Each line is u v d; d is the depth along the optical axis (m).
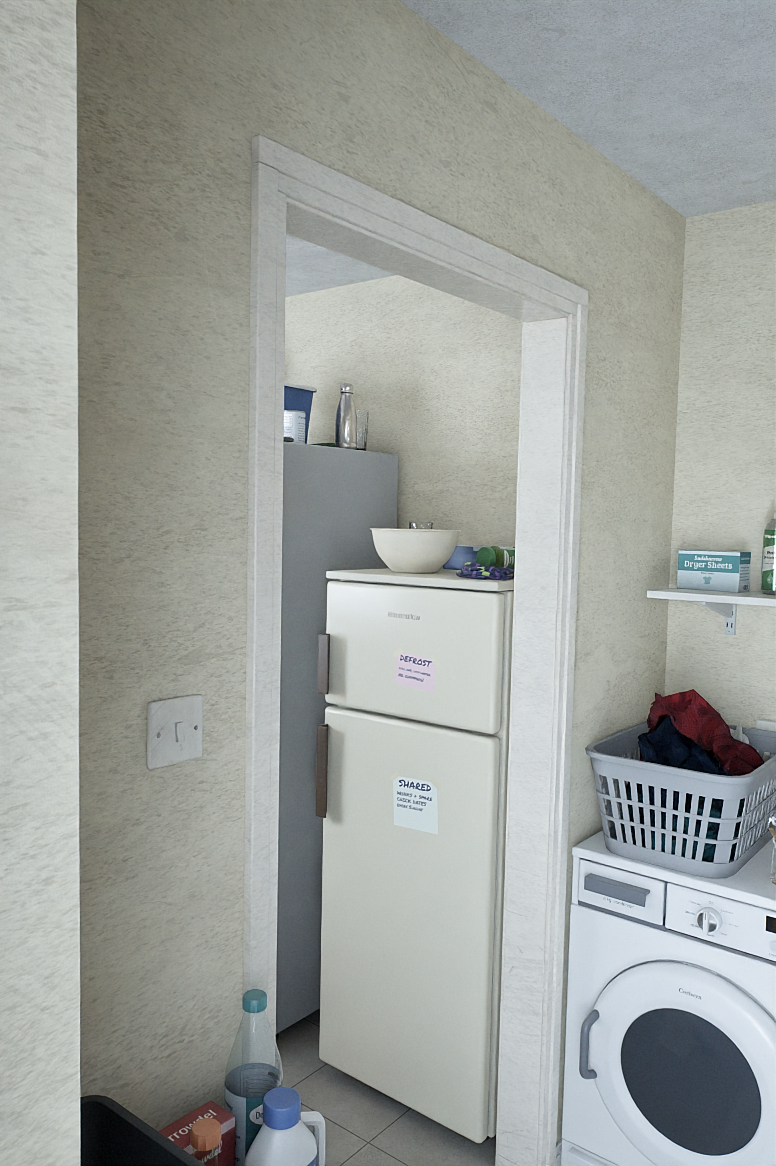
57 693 0.535
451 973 2.241
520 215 1.742
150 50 1.072
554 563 1.953
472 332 2.821
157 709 1.131
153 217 1.091
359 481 2.818
